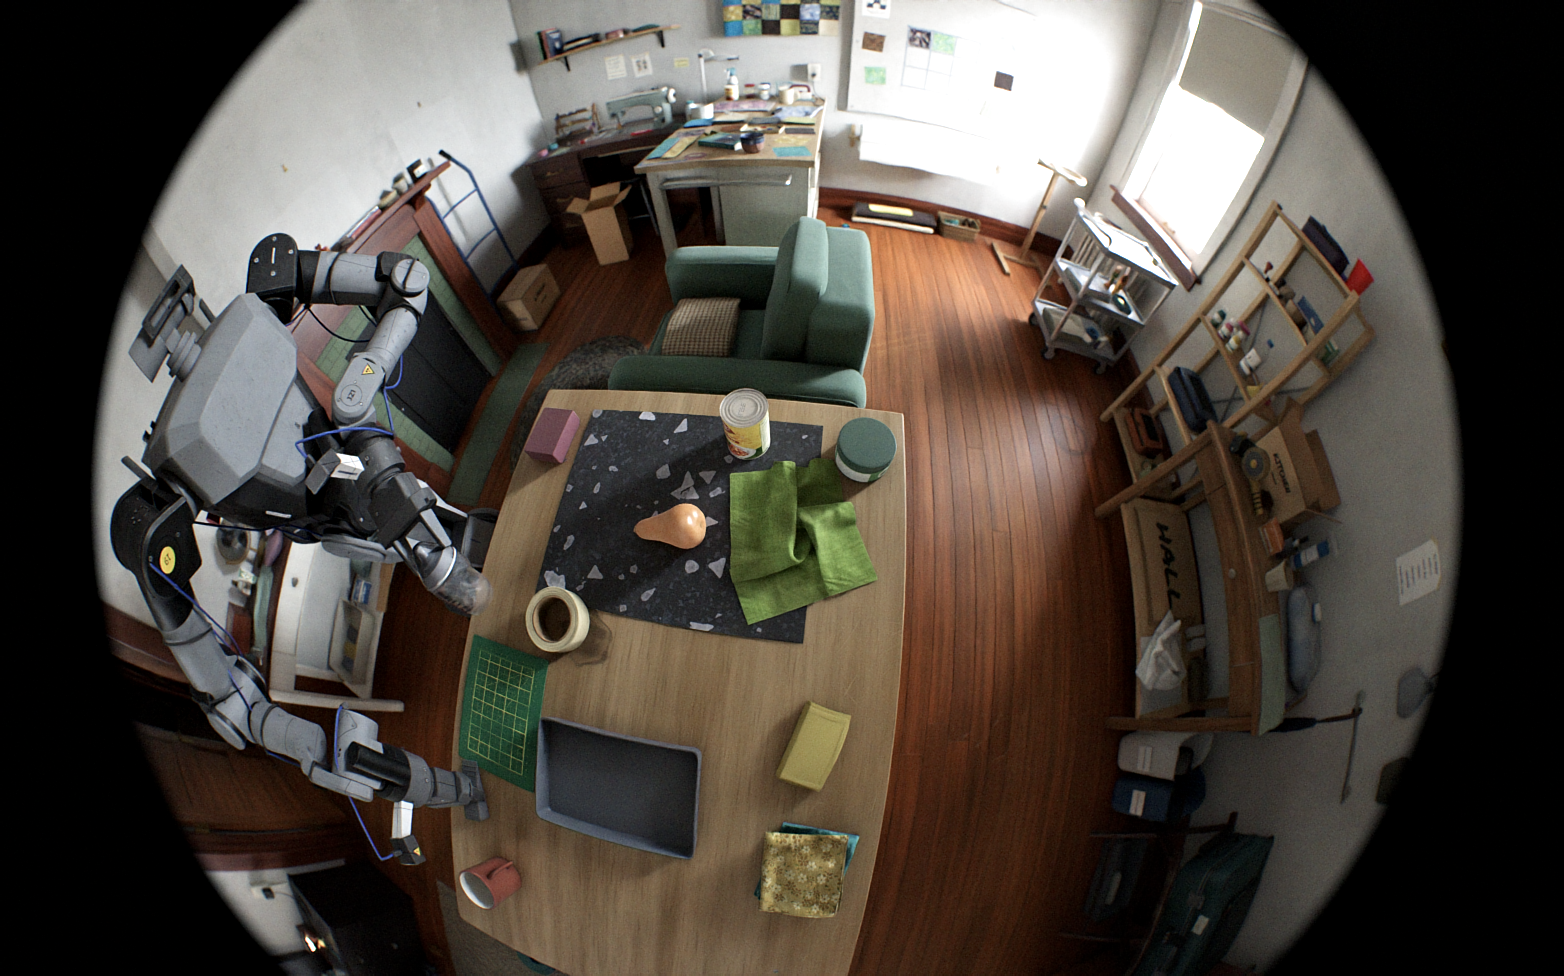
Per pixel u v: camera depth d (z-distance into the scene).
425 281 0.429
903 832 0.962
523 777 0.452
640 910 0.366
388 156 0.620
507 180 1.617
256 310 0.141
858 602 0.581
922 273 2.030
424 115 0.779
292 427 0.251
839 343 0.888
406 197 0.726
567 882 0.377
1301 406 0.478
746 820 0.447
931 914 0.796
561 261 2.201
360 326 0.849
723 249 1.174
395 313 0.397
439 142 0.980
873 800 0.456
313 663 0.800
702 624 0.569
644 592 0.588
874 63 1.308
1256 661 0.448
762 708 0.519
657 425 0.712
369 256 0.334
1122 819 0.840
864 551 0.611
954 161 1.674
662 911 0.369
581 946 0.313
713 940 0.346
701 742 0.497
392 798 0.248
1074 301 1.364
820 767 0.463
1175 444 1.316
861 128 1.656
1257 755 0.457
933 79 1.321
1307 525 0.502
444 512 0.619
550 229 2.212
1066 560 1.329
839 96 1.574
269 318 0.170
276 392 0.208
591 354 1.779
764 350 1.026
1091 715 1.067
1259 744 0.472
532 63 1.168
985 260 2.139
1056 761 1.012
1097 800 0.908
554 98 1.478
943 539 1.382
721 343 1.151
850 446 0.624
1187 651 0.952
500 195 1.620
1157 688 0.918
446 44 0.555
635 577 0.598
